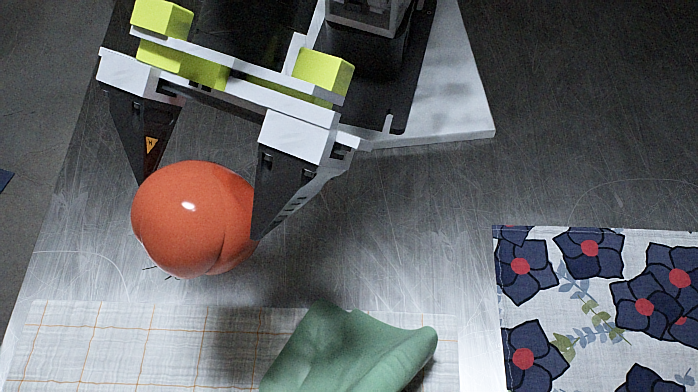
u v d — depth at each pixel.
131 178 0.649
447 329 0.569
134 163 0.412
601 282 0.595
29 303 0.578
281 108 0.343
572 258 0.608
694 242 0.619
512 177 0.657
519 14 0.782
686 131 0.691
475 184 0.652
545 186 0.652
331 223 0.625
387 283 0.593
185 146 0.671
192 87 0.382
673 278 0.599
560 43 0.758
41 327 0.565
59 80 1.884
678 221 0.632
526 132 0.688
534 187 0.651
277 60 0.372
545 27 0.771
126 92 0.394
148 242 0.379
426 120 0.674
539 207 0.638
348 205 0.636
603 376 0.550
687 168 0.666
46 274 0.593
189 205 0.371
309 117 0.336
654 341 0.566
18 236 1.613
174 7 0.374
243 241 0.388
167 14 0.374
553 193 0.647
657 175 0.661
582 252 0.612
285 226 0.623
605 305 0.584
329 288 0.589
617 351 0.559
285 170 0.349
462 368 0.552
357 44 0.651
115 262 0.600
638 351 0.560
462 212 0.634
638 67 0.739
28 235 1.615
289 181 0.350
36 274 0.593
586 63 0.741
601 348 0.560
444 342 0.563
